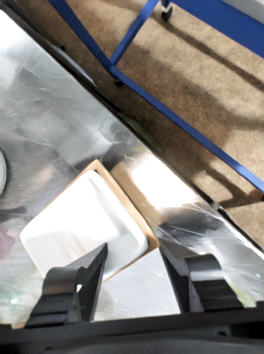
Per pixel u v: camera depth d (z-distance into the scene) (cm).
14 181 24.5
